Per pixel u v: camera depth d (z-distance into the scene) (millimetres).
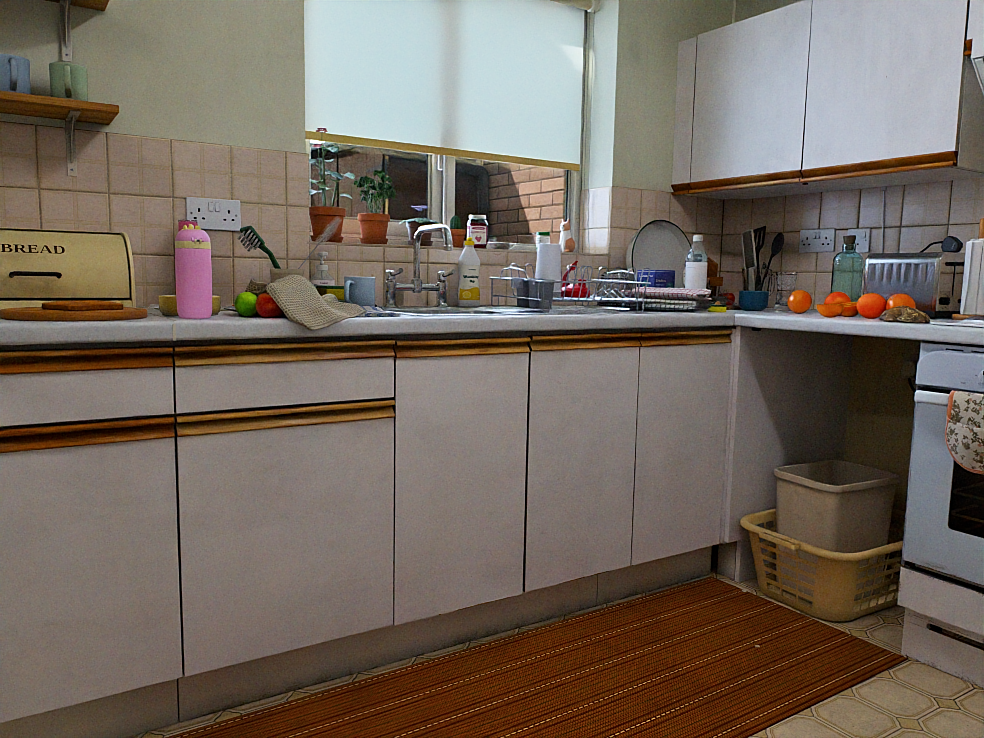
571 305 2880
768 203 3080
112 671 1584
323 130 2337
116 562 1565
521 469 2097
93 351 1494
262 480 1710
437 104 2667
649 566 2505
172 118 2080
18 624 1482
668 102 3044
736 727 1752
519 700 1847
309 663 1892
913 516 2029
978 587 1911
